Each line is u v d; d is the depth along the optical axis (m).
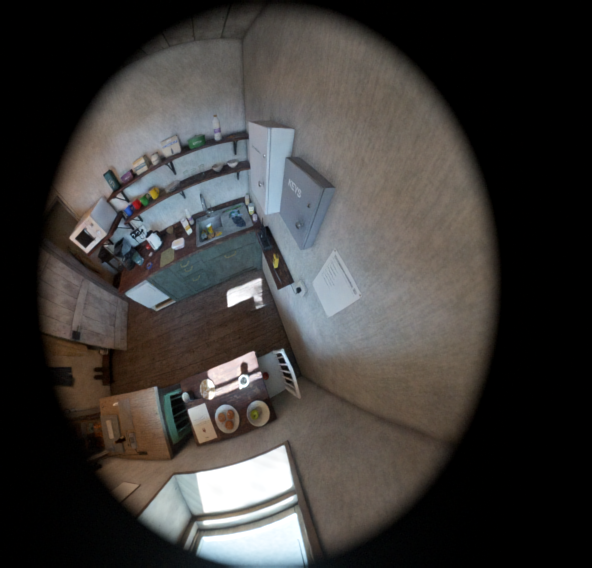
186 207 1.294
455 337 0.097
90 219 0.432
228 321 1.850
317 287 0.688
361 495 0.119
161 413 0.634
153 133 0.551
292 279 1.005
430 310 0.160
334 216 0.419
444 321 0.125
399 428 0.220
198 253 1.328
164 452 0.477
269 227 1.209
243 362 1.002
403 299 0.235
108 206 0.624
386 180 0.196
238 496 0.336
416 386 0.190
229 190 1.418
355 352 0.479
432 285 0.151
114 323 1.284
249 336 1.783
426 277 0.164
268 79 0.359
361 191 0.277
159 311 1.798
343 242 0.417
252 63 0.367
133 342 1.501
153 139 0.587
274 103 0.428
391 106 0.099
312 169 0.410
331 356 0.705
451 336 0.106
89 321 0.789
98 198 0.525
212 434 0.721
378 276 0.307
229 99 0.648
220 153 1.023
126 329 1.539
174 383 1.387
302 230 0.538
